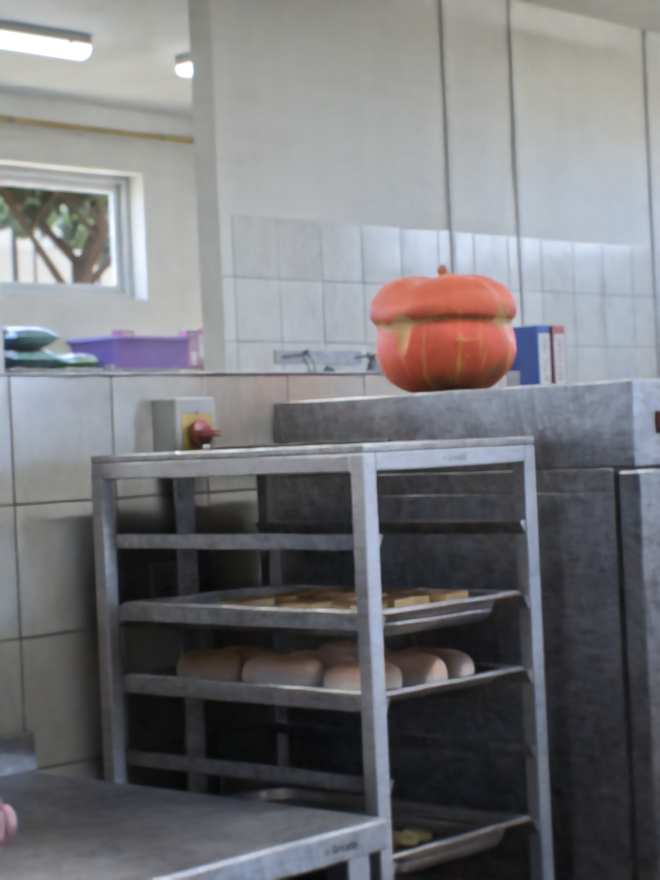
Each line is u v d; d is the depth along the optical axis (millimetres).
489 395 2985
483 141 6966
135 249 9152
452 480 3040
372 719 2539
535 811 2804
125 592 3059
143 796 2632
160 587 3108
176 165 9274
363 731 2550
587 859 2882
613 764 2846
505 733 2982
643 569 2806
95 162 8896
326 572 3232
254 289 6064
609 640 2845
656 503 2835
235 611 2746
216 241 5974
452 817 2887
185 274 9292
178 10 7053
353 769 3202
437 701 3074
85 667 2993
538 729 2799
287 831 2349
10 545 2895
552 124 7284
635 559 2813
